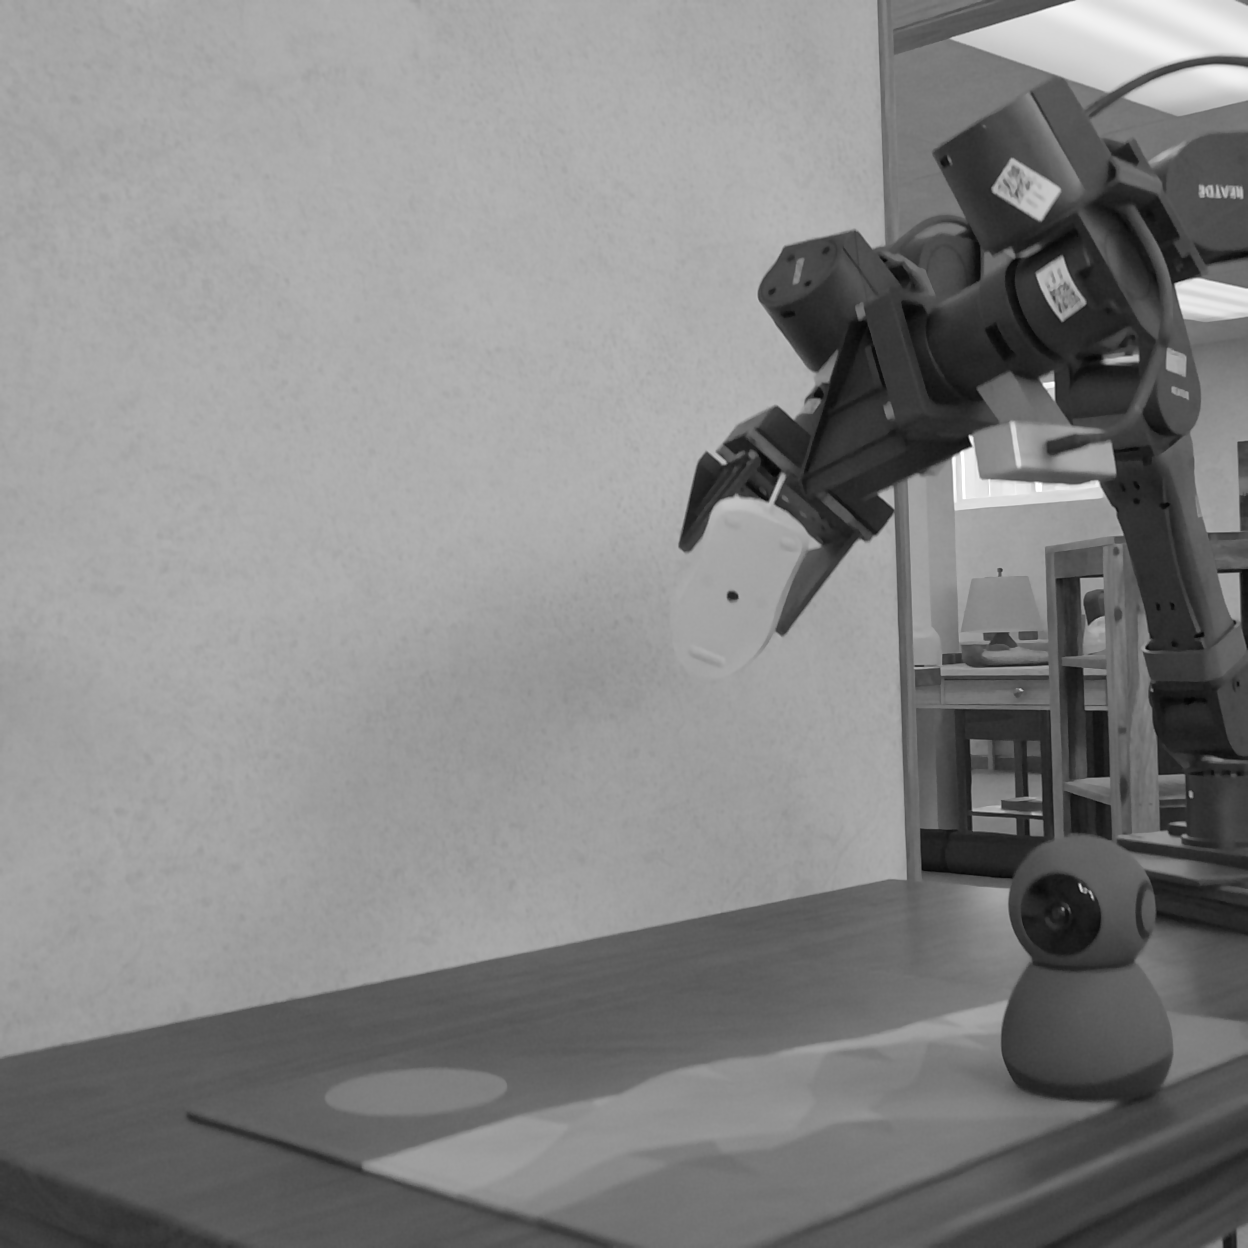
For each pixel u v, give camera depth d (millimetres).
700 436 1522
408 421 1308
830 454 1013
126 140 1155
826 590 1633
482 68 1363
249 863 1207
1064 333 916
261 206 1225
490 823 1354
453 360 1338
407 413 1307
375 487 1286
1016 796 7301
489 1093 930
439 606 1324
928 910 1472
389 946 1286
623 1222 723
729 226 1553
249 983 1206
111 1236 787
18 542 1099
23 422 1103
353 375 1275
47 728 1109
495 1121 877
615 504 1451
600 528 1439
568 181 1422
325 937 1249
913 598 7069
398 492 1300
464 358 1345
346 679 1265
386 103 1300
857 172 1677
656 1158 807
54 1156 854
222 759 1195
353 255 1277
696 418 1519
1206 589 1395
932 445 1021
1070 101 898
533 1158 814
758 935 1383
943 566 7078
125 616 1148
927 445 1023
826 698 1630
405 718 1300
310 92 1254
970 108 5085
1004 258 1221
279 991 1222
